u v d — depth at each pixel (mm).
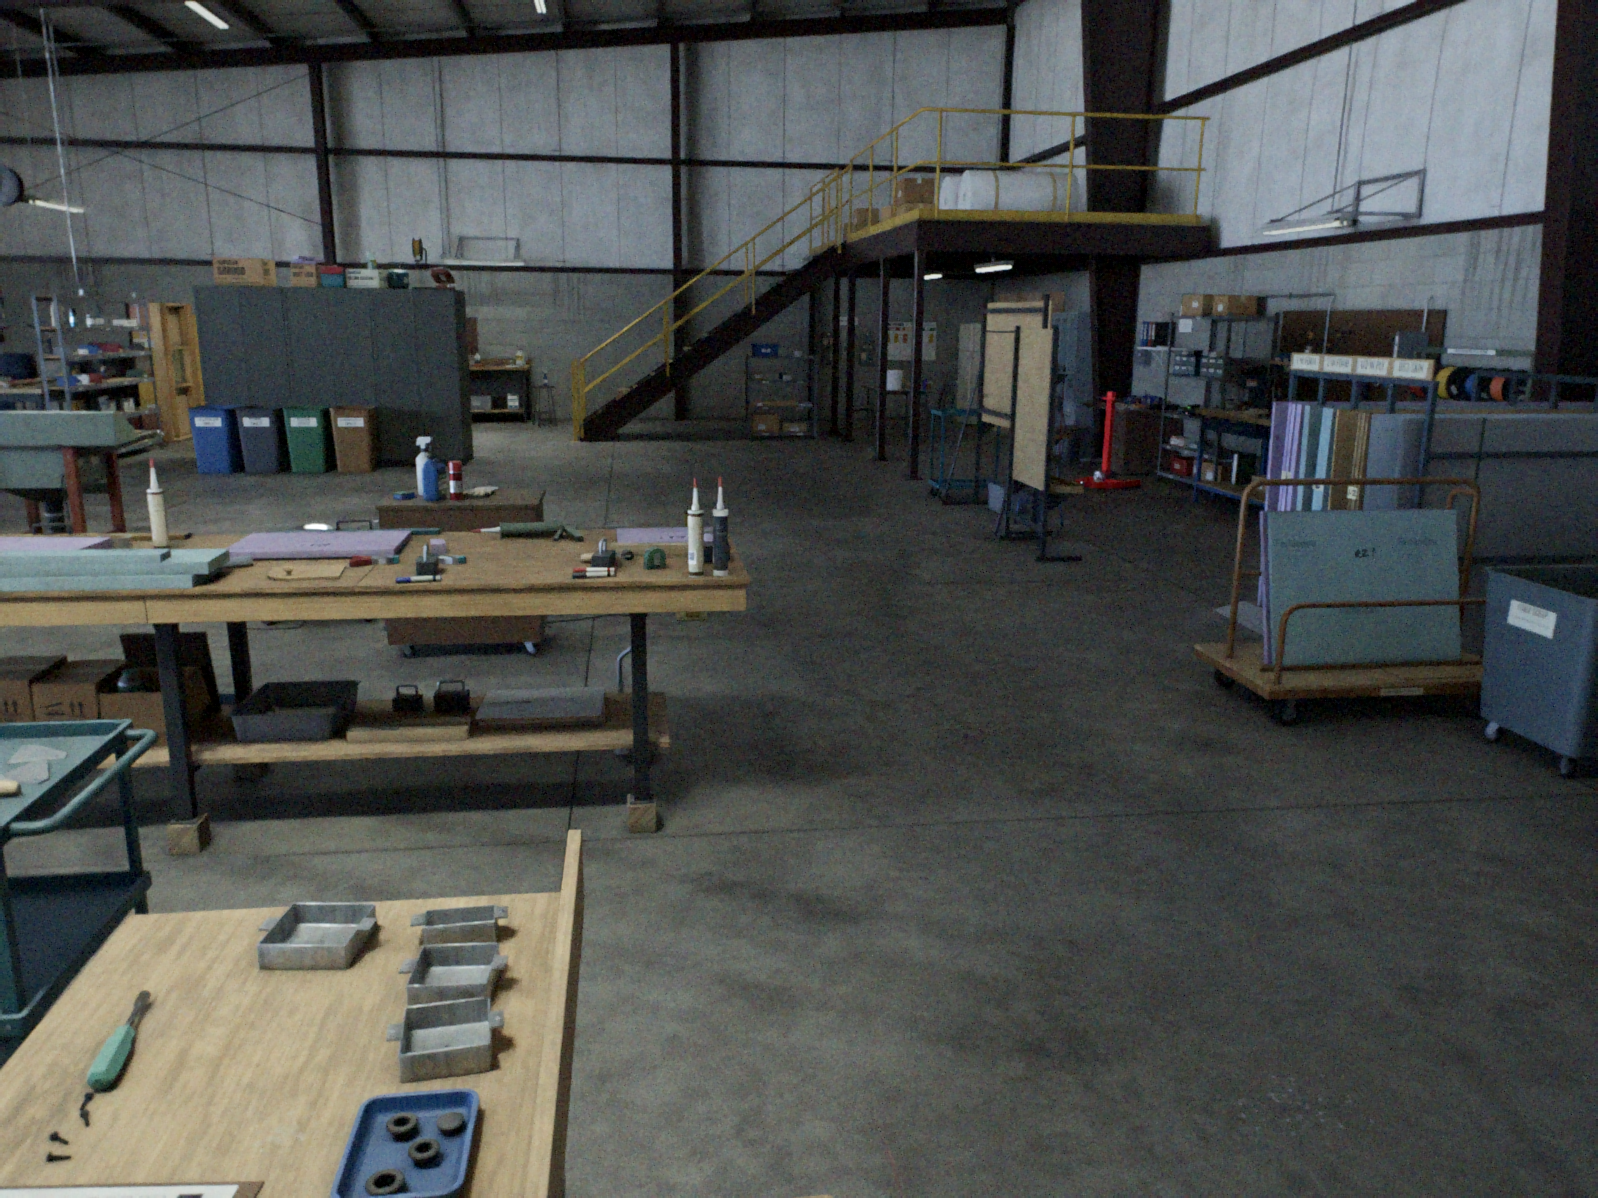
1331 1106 2698
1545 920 3556
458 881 3712
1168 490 12526
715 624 6849
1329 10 10972
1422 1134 2611
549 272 19645
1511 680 4847
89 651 6163
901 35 19706
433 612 3731
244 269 13102
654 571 3926
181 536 4363
